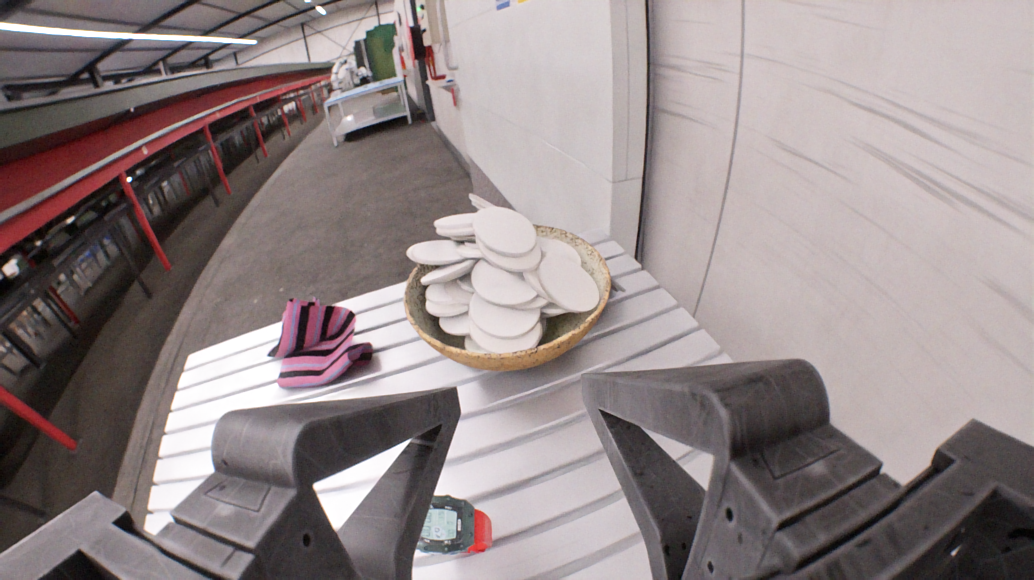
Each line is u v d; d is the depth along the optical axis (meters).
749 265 0.521
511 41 0.884
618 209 0.727
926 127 0.160
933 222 0.186
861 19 0.172
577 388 0.360
